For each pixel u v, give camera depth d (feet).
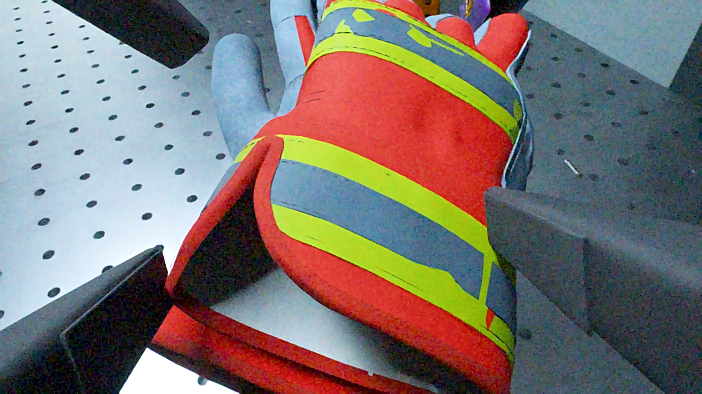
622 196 1.690
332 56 0.581
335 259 0.419
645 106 2.050
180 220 1.666
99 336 0.332
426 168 0.509
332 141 0.483
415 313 0.429
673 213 1.629
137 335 0.391
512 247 0.440
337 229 0.430
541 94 2.127
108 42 2.564
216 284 0.527
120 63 2.408
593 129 1.950
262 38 2.542
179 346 0.535
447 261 0.468
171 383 1.266
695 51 3.058
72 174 1.844
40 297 1.460
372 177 0.471
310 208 0.432
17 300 1.455
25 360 0.263
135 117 2.088
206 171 1.835
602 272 0.297
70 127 2.052
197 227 0.442
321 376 0.581
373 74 0.562
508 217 0.437
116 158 1.902
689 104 2.053
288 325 0.563
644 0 3.098
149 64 2.392
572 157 1.837
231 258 0.549
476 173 0.566
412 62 0.584
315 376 0.578
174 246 1.587
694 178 1.742
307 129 0.489
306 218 0.429
